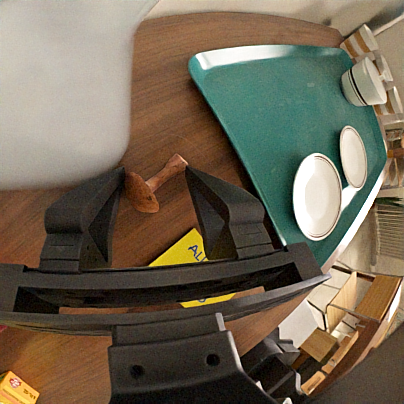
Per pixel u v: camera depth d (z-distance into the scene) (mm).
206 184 103
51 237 57
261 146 179
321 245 225
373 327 739
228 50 143
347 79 219
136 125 139
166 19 135
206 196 104
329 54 231
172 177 153
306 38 218
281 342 443
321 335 1019
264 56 173
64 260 54
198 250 163
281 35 195
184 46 146
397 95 248
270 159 184
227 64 159
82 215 62
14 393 75
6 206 98
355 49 240
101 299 68
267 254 77
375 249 1913
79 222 61
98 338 132
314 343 1005
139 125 140
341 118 242
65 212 60
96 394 126
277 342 435
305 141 205
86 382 123
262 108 178
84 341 126
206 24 152
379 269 1960
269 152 184
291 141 195
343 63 259
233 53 150
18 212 104
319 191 207
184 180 157
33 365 100
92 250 72
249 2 168
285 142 192
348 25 293
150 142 144
